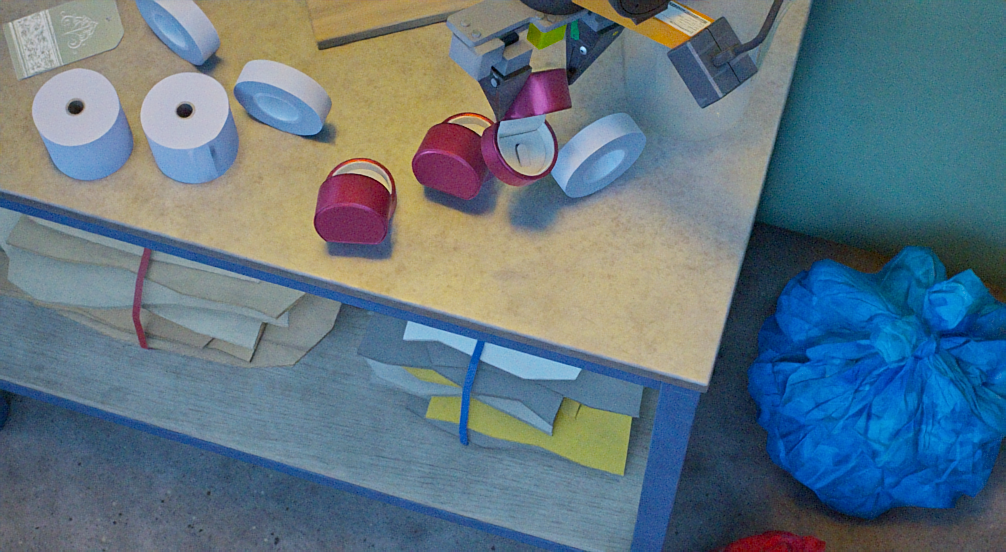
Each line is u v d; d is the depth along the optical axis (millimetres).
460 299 1414
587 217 1440
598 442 1887
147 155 1463
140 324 1875
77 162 1428
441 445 1942
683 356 1395
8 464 2161
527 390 1855
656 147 1463
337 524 2131
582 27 1322
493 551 2118
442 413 1906
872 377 1950
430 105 1478
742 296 2237
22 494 2147
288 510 2138
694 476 2151
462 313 1410
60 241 1876
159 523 2133
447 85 1485
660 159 1459
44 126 1409
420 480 1927
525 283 1419
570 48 1342
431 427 1949
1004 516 2129
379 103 1479
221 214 1443
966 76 1858
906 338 1857
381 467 1933
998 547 2115
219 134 1408
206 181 1453
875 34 1840
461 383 1863
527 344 1439
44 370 1976
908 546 2116
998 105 1888
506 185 1451
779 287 2241
